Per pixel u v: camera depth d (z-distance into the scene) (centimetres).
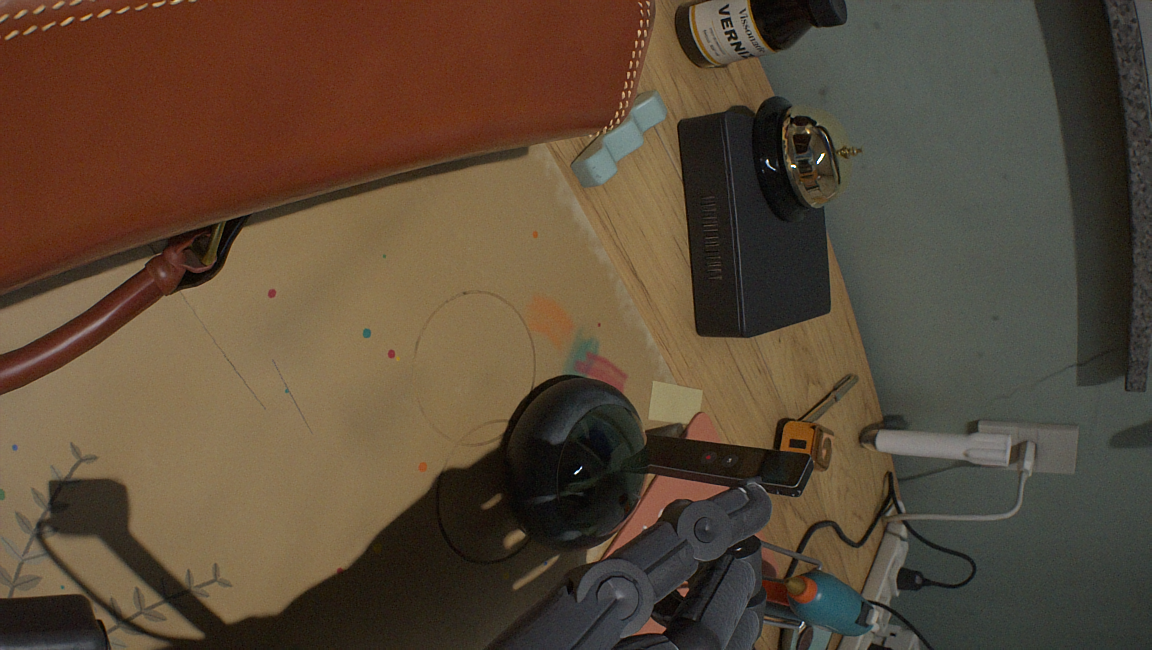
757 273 40.1
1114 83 32.0
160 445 20.4
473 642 30.0
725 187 38.5
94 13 9.4
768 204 41.2
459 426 29.4
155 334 20.3
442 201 28.6
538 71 19.4
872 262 57.6
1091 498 57.6
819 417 53.4
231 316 22.3
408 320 27.6
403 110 16.7
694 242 40.7
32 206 10.4
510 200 31.2
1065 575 68.2
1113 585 63.1
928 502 75.9
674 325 40.2
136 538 19.6
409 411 27.7
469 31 16.7
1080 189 39.3
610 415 30.8
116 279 19.2
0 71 8.4
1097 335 46.0
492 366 30.7
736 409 45.5
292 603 23.7
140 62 10.8
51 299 17.6
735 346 45.2
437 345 28.6
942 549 62.3
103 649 9.4
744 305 39.0
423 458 28.1
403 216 27.3
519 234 31.6
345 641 25.3
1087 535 61.3
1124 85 29.6
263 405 23.2
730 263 39.1
